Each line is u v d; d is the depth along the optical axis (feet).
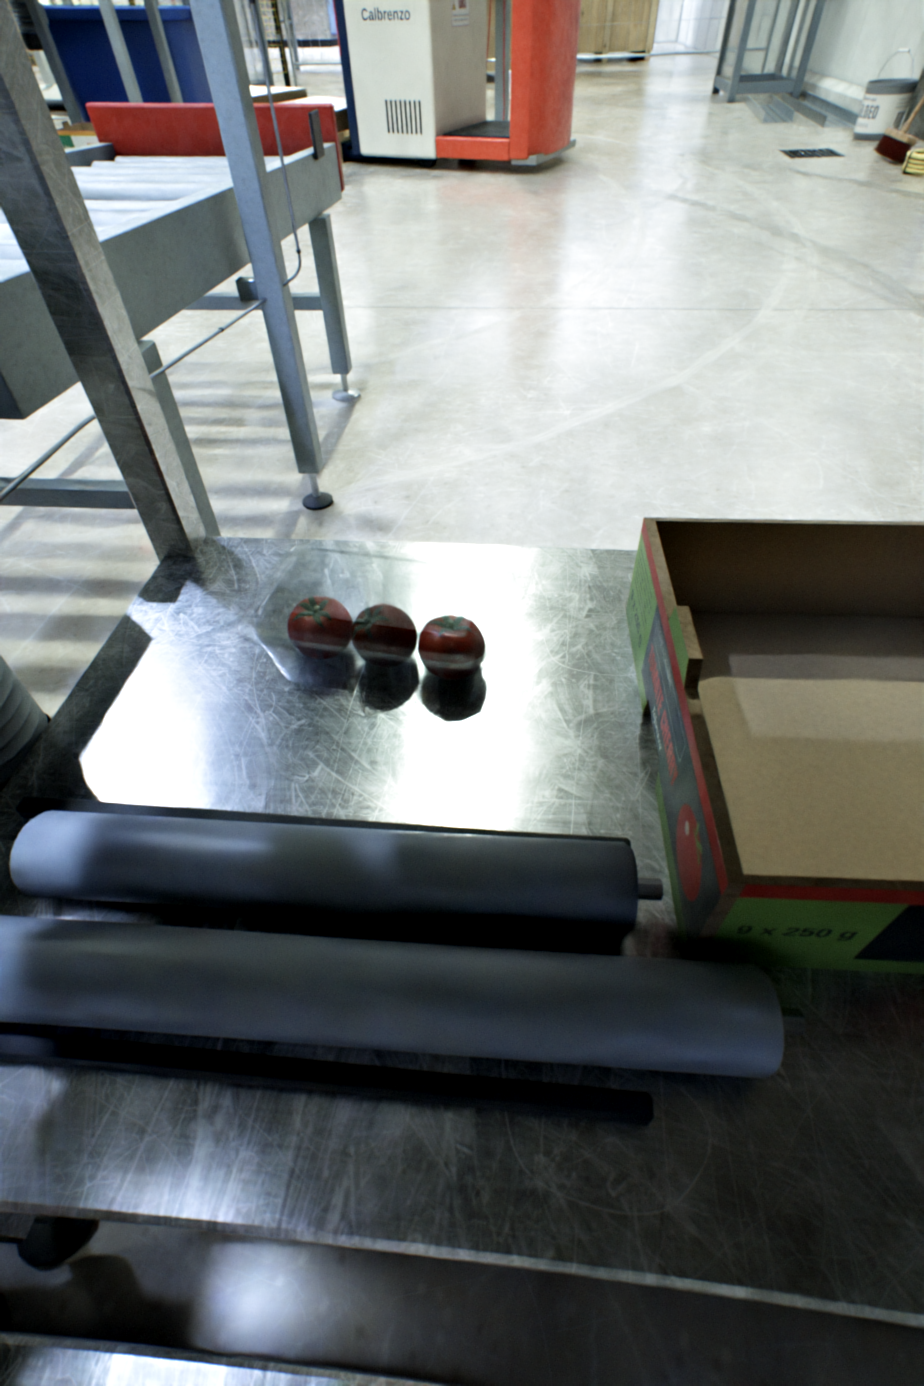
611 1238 0.930
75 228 1.505
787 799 1.410
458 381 5.457
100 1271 1.658
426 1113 1.038
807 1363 1.529
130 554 3.826
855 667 1.679
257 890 1.174
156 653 1.795
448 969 1.037
